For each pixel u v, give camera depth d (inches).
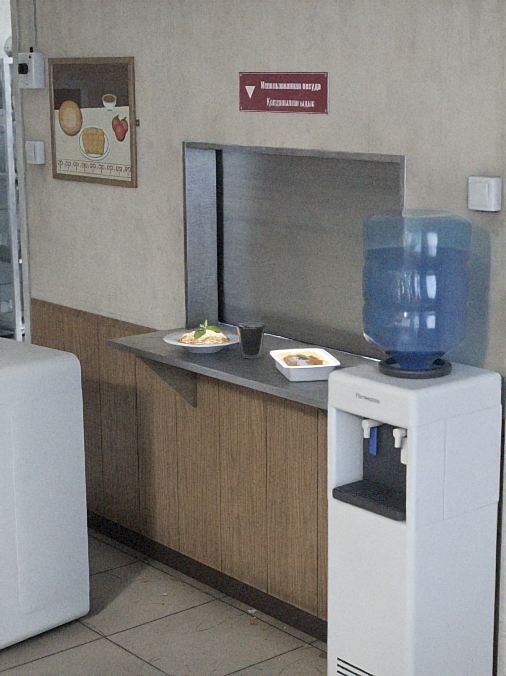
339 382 128.58
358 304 152.78
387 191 146.58
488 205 126.82
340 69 142.09
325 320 157.65
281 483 159.67
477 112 128.09
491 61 125.88
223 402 166.58
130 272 179.36
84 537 160.59
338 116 143.34
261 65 152.15
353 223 151.55
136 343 161.88
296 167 157.91
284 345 159.99
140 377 180.67
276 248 162.90
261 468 162.35
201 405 170.39
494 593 133.44
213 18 157.81
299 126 148.50
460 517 127.89
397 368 126.80
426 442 122.96
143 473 183.44
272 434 159.72
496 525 131.91
